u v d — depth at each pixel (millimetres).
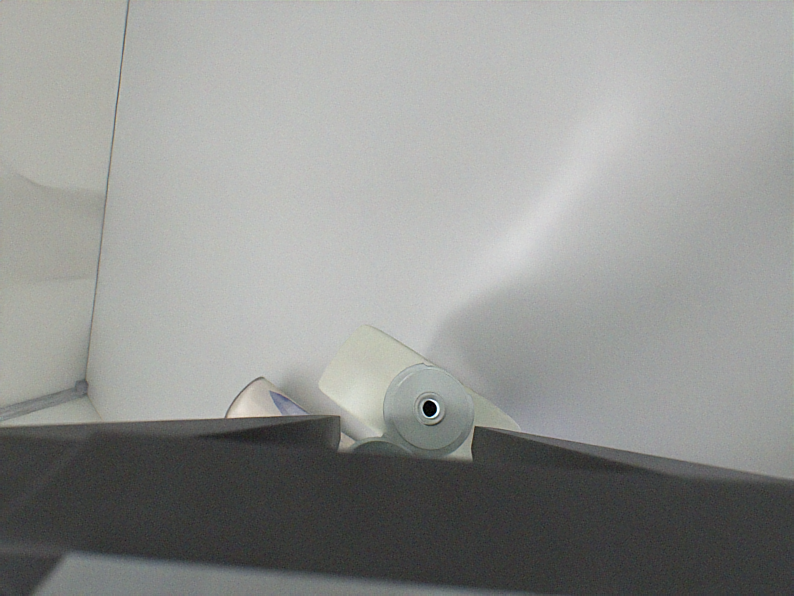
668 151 227
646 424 253
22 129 521
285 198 412
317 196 386
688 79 218
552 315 277
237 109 434
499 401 308
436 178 312
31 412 760
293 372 444
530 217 275
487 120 283
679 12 216
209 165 478
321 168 378
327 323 403
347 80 346
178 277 557
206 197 491
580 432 277
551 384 284
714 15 208
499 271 293
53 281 666
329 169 372
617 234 247
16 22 461
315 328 414
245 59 416
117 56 553
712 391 231
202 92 465
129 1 526
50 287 668
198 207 504
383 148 335
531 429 297
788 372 212
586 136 249
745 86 205
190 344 565
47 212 600
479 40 278
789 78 196
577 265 263
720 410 231
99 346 762
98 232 675
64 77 523
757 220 210
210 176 480
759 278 213
